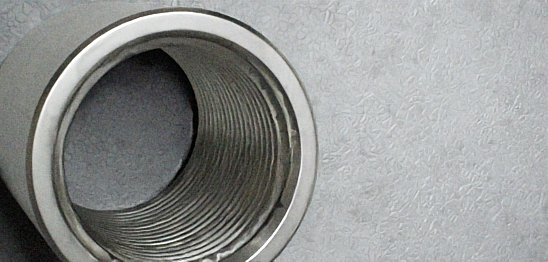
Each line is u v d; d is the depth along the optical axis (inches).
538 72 8.33
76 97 5.36
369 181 7.92
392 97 7.90
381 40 7.80
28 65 5.99
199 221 6.39
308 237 7.79
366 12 7.73
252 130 6.24
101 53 5.31
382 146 7.92
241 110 6.37
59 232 5.35
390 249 8.06
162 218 6.76
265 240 5.78
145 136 7.25
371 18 7.75
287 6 7.50
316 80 7.66
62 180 5.39
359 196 7.90
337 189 7.83
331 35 7.65
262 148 6.10
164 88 7.25
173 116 7.30
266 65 5.64
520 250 8.49
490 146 8.26
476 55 8.11
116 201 7.23
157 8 5.42
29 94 5.54
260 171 6.11
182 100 7.31
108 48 5.32
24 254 7.05
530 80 8.32
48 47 5.87
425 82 7.98
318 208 7.79
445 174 8.15
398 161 7.98
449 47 8.02
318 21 7.60
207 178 6.83
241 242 5.84
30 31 6.80
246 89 6.01
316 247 7.83
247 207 6.03
